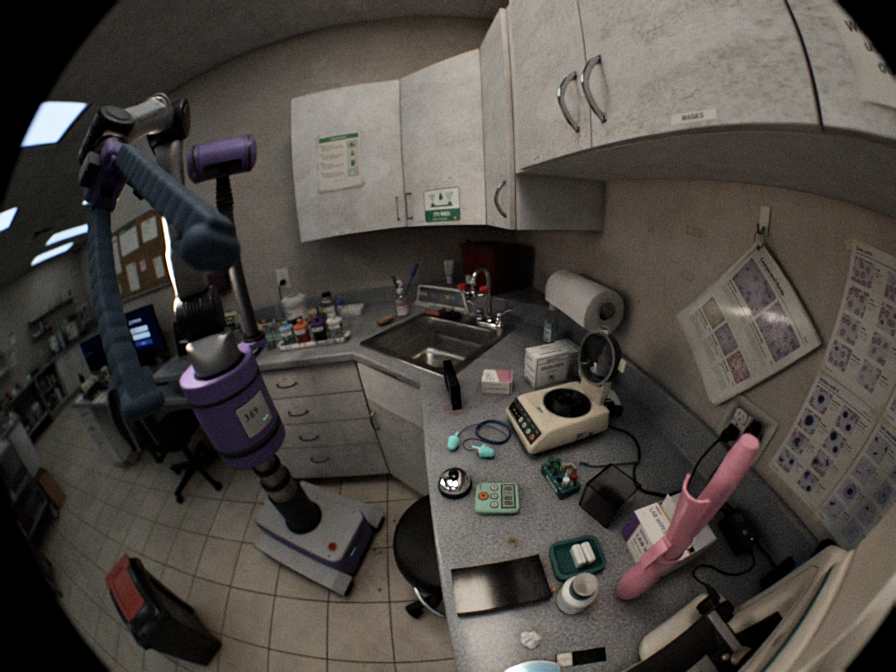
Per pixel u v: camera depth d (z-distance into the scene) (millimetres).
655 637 218
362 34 980
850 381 189
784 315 314
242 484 1416
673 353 639
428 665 663
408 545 688
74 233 1265
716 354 484
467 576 368
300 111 935
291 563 922
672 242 586
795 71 55
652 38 171
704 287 515
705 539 312
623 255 788
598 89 299
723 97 137
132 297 1185
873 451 122
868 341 155
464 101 888
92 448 1111
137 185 116
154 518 917
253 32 653
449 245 1660
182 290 536
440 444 687
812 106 60
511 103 648
